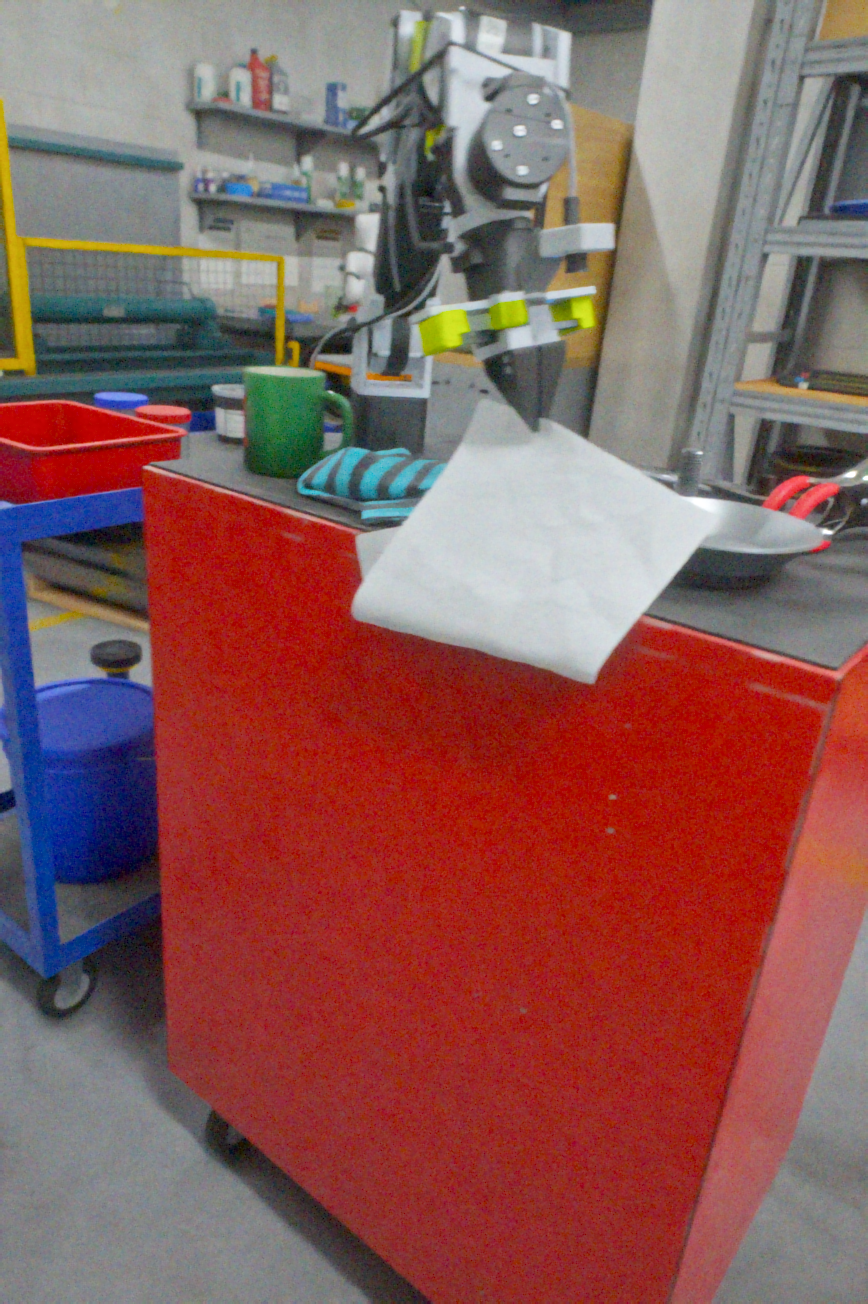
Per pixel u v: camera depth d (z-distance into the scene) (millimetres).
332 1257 1172
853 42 2033
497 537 688
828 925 837
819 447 2608
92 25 3625
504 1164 861
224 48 4084
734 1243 1032
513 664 697
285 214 4608
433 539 714
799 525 718
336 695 834
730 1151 785
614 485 663
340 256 4969
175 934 1139
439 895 819
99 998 1537
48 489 1197
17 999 1523
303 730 877
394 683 783
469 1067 856
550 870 729
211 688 954
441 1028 866
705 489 926
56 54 3553
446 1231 947
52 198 3639
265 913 1002
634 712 642
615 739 658
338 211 4580
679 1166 729
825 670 557
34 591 3161
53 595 3151
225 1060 1144
